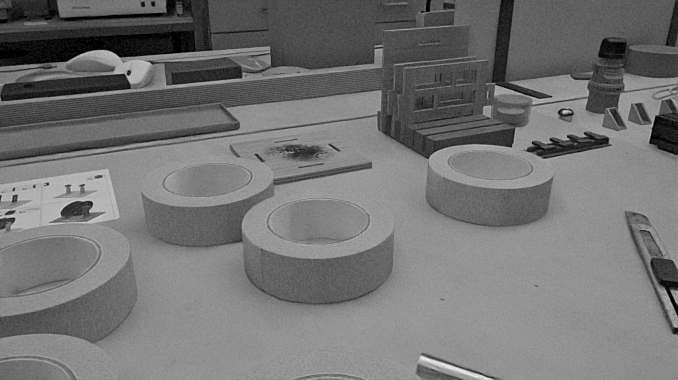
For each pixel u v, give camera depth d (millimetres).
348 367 291
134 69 1013
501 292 420
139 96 828
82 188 597
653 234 491
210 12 2320
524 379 337
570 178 622
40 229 432
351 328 381
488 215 514
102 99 808
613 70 901
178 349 362
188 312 398
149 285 429
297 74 927
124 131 770
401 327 382
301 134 740
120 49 2771
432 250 477
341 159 655
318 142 711
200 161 565
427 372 319
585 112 934
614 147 715
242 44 2423
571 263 458
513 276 440
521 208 512
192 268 452
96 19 2233
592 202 565
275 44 1132
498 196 505
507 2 1065
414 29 725
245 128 791
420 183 610
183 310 400
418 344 366
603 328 381
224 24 2361
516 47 1116
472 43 1068
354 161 649
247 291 422
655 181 614
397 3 2621
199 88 860
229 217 480
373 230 429
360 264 404
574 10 1144
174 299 413
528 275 441
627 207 554
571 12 1143
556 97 1025
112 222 526
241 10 2370
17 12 2462
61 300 346
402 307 403
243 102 898
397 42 721
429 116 749
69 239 422
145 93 830
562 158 679
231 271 447
